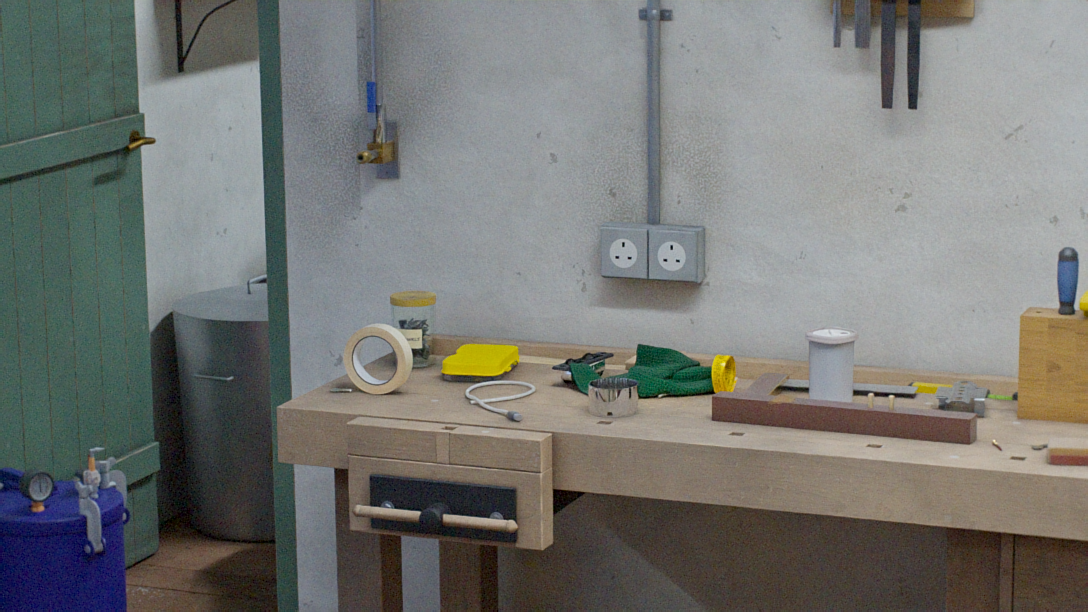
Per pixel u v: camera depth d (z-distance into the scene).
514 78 4.458
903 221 4.249
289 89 4.624
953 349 4.259
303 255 4.678
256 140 6.951
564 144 4.447
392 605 4.190
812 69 4.257
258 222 6.992
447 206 4.552
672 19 4.331
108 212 6.030
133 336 6.169
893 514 3.727
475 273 4.557
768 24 4.271
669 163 4.382
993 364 4.239
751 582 4.473
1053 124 4.127
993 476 3.660
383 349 4.654
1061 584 3.710
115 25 6.006
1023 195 4.167
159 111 6.475
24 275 5.724
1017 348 4.219
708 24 4.309
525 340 4.545
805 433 3.871
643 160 4.398
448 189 4.545
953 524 3.696
